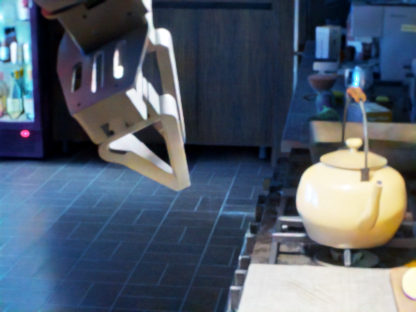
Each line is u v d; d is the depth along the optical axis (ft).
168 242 14.546
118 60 2.089
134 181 18.025
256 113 19.152
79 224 15.433
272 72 18.872
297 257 5.427
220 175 18.439
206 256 13.925
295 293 4.540
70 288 12.696
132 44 1.832
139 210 16.186
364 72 9.818
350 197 5.007
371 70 9.854
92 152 20.355
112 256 13.933
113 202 16.659
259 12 18.573
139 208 16.301
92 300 12.287
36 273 13.245
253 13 18.595
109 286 12.769
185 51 19.000
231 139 19.377
